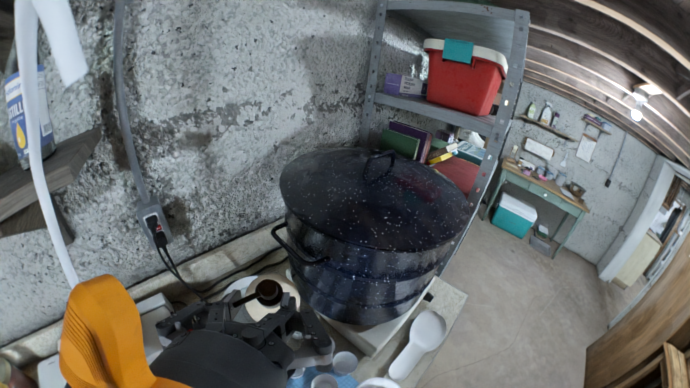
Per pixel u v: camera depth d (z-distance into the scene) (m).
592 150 1.507
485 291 1.530
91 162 0.229
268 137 0.532
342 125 0.715
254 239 0.595
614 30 0.247
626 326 0.471
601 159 1.441
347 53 0.591
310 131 0.626
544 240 2.078
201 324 0.149
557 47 0.694
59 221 0.177
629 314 0.500
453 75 0.578
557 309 1.254
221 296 0.491
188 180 0.419
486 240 2.131
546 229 2.131
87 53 0.143
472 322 1.282
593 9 0.277
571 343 0.912
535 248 2.011
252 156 0.526
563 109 1.670
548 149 1.908
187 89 0.338
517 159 2.332
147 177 0.340
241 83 0.420
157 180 0.360
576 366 0.712
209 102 0.387
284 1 0.377
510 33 0.452
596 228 1.634
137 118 0.283
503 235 2.229
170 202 0.403
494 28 0.472
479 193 0.549
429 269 0.327
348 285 0.321
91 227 0.256
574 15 0.375
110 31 0.160
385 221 0.284
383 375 0.371
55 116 0.136
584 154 1.607
